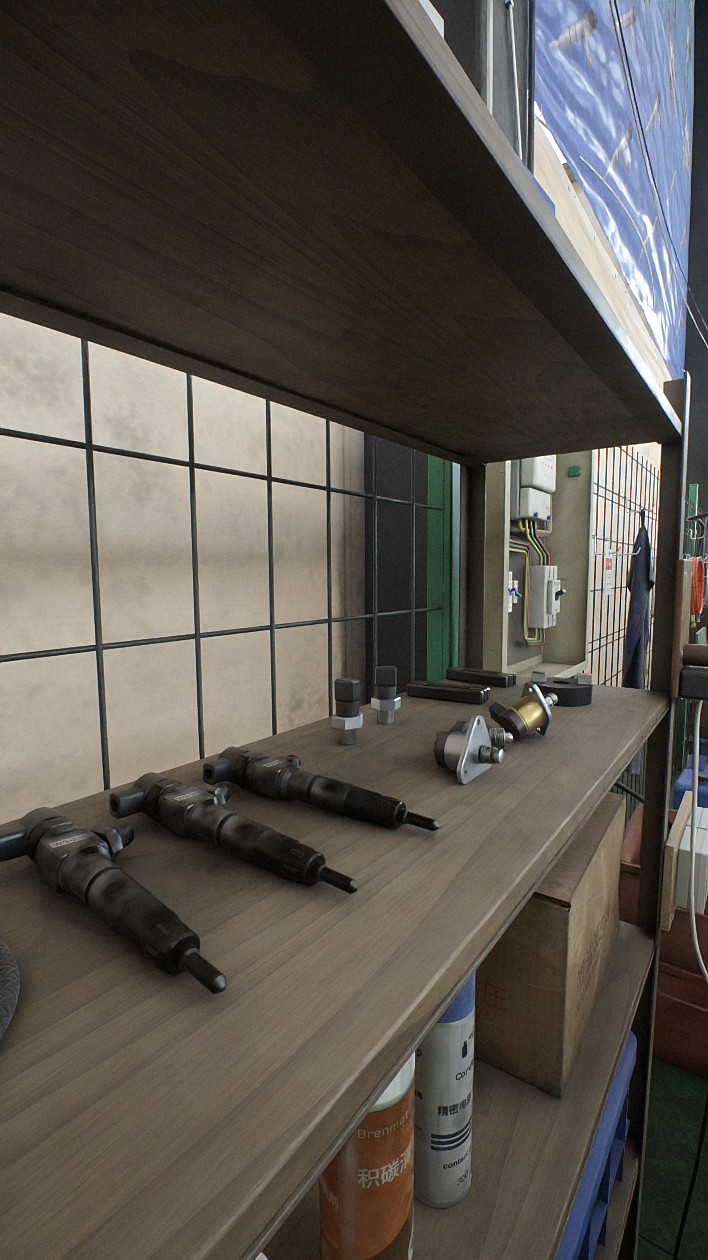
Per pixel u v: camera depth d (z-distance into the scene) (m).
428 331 0.381
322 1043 0.187
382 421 0.609
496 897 0.271
